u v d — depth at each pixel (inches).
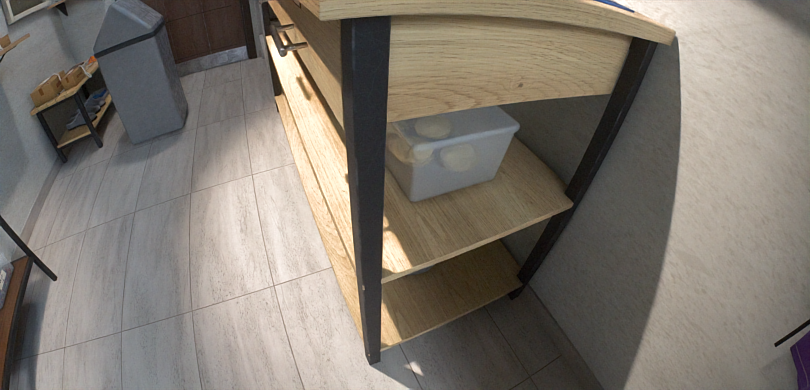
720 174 14.94
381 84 10.81
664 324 21.41
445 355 35.07
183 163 55.39
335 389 31.52
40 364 24.52
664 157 18.93
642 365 24.07
